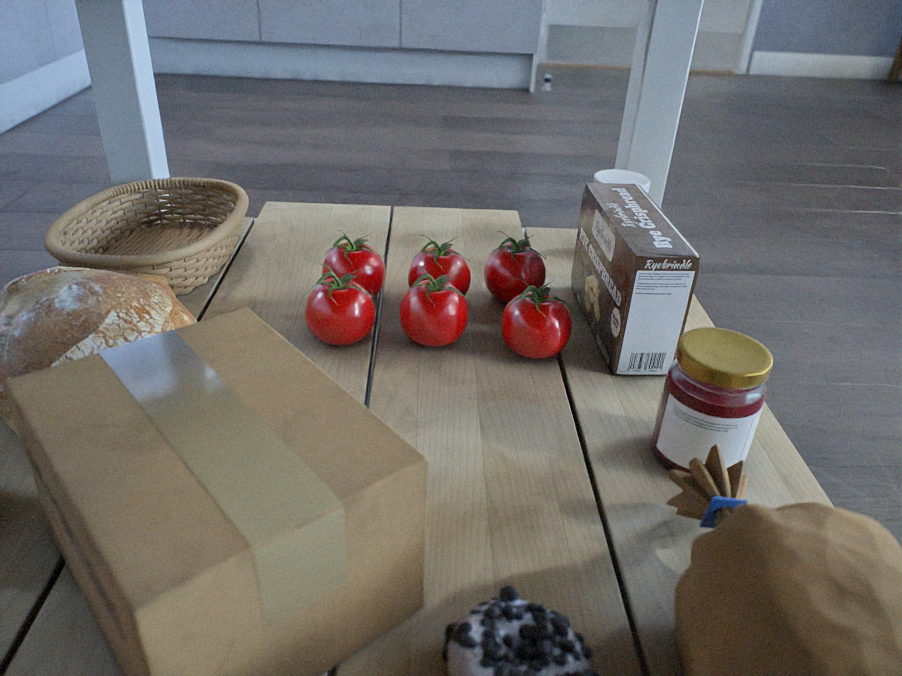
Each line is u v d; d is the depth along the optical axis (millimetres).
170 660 321
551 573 475
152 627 306
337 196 1722
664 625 445
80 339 543
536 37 2659
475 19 2623
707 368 512
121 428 395
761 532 362
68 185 1702
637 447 591
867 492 914
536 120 2417
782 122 2552
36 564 462
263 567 336
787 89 3049
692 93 2894
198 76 2745
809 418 1044
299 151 2008
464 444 584
